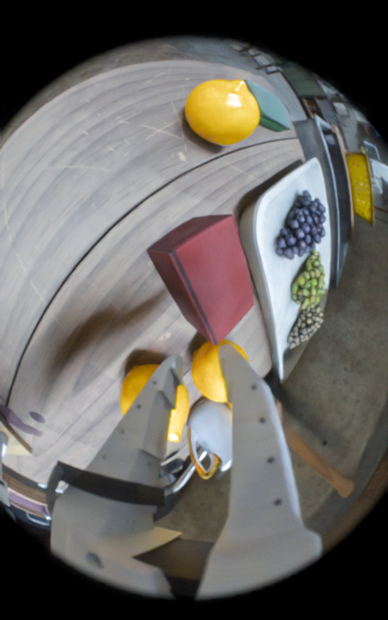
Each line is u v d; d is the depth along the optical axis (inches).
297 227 6.72
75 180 2.70
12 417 3.04
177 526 9.54
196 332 7.04
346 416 8.73
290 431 9.22
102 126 2.20
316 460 6.39
